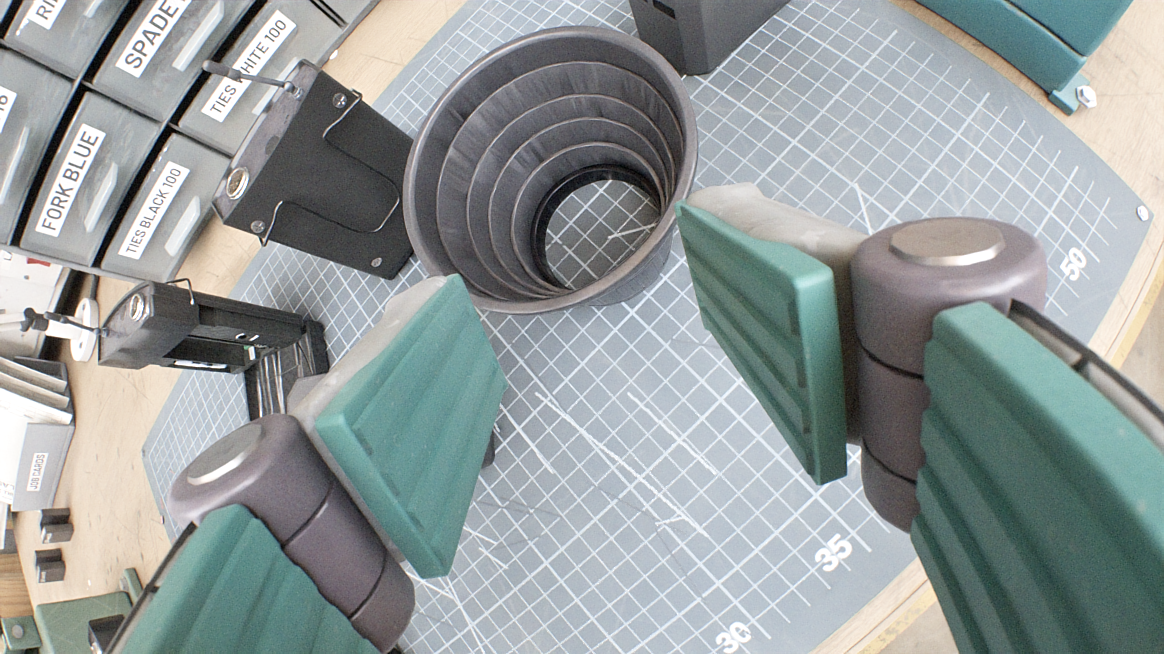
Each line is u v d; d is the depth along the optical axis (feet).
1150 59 0.414
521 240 0.622
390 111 0.852
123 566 0.981
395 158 0.593
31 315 1.016
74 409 1.230
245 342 0.681
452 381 0.210
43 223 0.677
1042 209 0.467
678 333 0.599
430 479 0.166
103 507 1.060
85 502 1.120
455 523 0.173
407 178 0.471
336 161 0.519
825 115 0.584
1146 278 0.409
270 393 0.812
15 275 1.015
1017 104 0.494
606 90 0.502
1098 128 0.451
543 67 0.492
